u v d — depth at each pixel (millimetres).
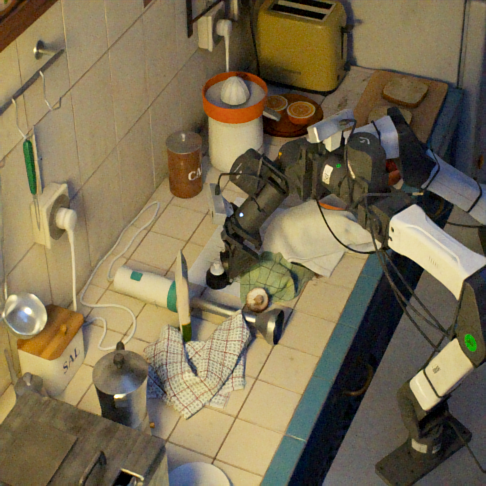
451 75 2883
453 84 2894
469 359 1706
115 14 2208
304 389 2065
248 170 2121
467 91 2887
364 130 2152
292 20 2772
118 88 2284
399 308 2704
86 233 2277
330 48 2776
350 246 2371
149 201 2523
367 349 2392
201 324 2206
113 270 2340
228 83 2517
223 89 2531
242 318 2137
